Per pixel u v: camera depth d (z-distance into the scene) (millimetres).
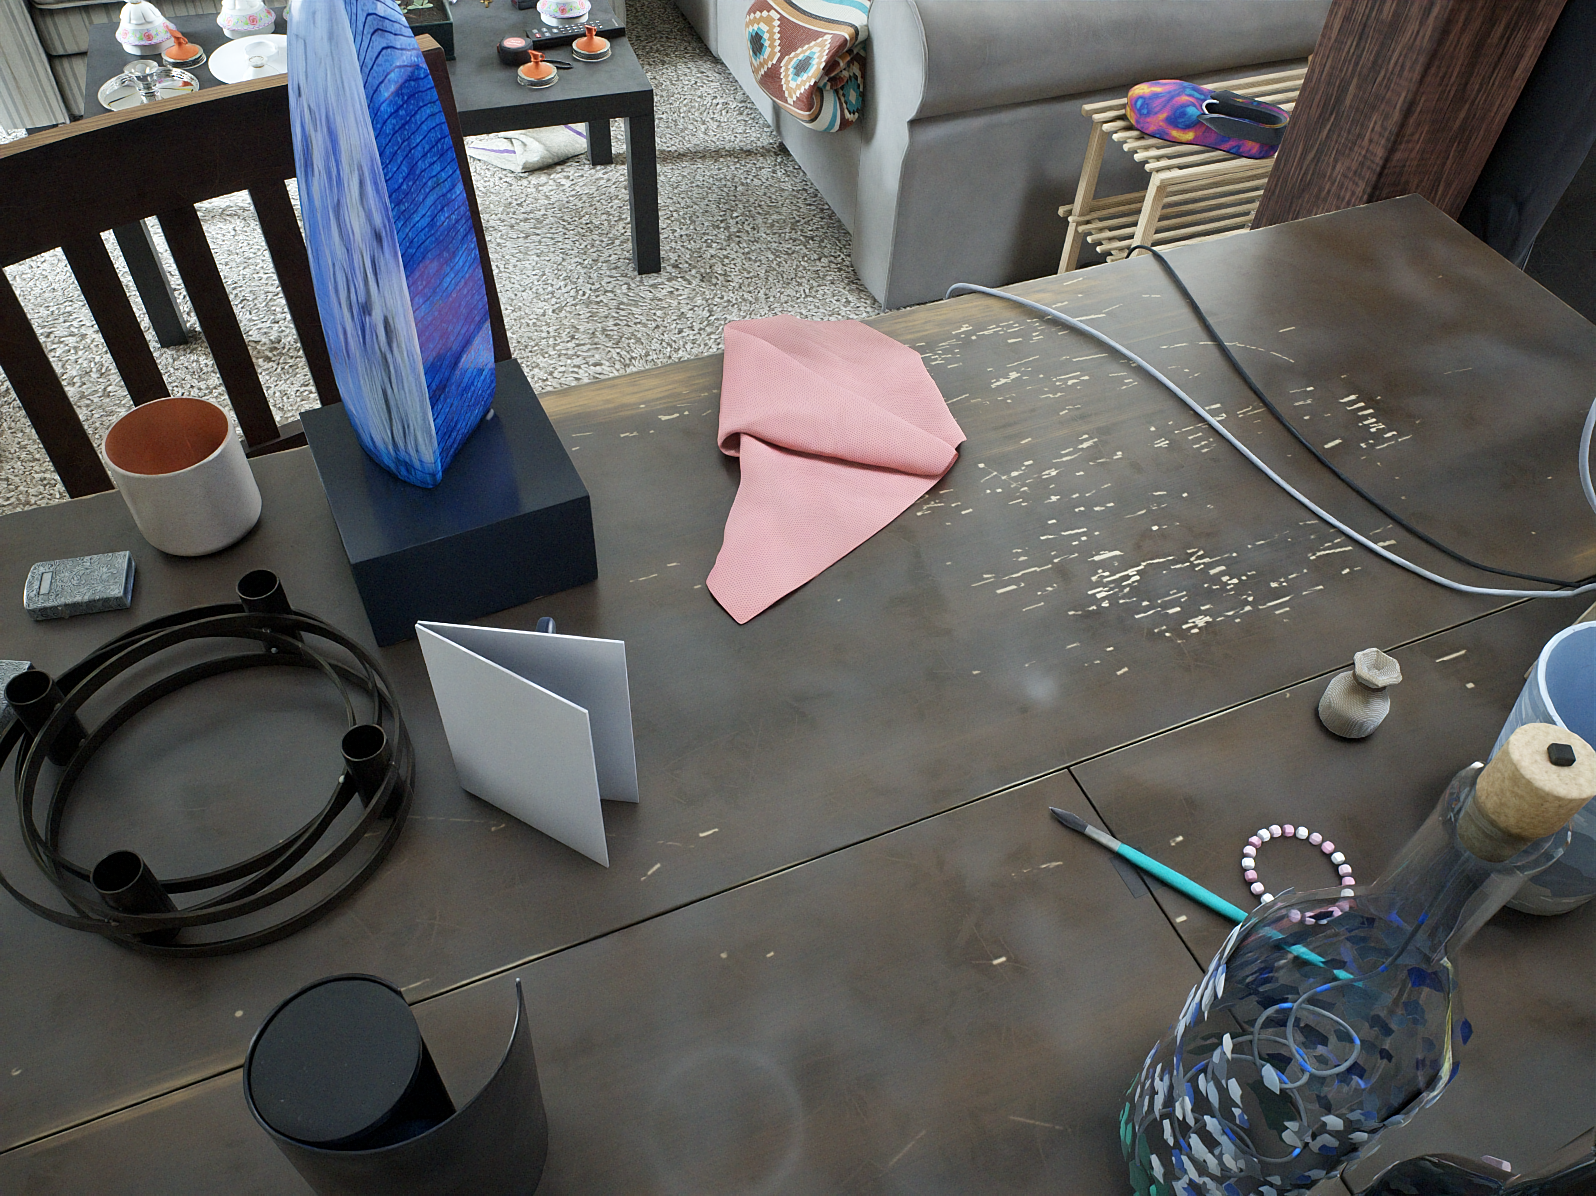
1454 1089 650
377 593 770
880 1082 639
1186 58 2334
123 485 800
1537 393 1036
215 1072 627
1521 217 1282
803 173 2930
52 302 2486
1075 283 1110
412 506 778
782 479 906
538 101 2293
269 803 729
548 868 710
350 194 650
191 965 663
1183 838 741
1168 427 987
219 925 678
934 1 2135
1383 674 764
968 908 705
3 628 804
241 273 2577
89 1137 604
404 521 769
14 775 706
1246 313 1092
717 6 3123
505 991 661
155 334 2435
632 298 2580
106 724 748
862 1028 657
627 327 2516
